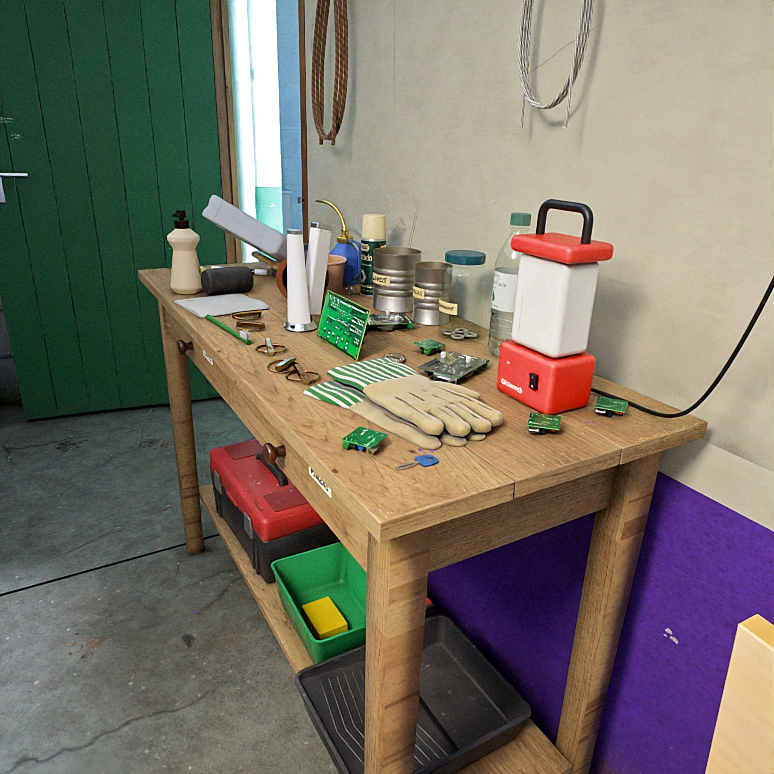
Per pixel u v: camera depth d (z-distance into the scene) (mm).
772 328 761
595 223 967
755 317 661
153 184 2486
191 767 1235
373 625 722
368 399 836
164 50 2339
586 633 970
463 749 1000
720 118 774
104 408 2728
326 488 796
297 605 1382
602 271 971
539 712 1296
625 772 1105
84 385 2661
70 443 2476
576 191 989
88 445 2465
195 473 1765
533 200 1074
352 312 1012
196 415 2758
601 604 931
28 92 2228
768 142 730
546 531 1183
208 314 1183
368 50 1455
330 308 1074
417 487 642
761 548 817
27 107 2242
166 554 1851
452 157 1248
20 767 1223
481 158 1173
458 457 706
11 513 2018
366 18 1440
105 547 1872
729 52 752
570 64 959
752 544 827
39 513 2024
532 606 1258
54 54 2217
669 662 980
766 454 793
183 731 1309
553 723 1261
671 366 892
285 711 1362
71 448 2438
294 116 4704
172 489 2185
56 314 2521
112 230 2489
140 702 1371
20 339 2503
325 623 1290
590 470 724
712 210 802
